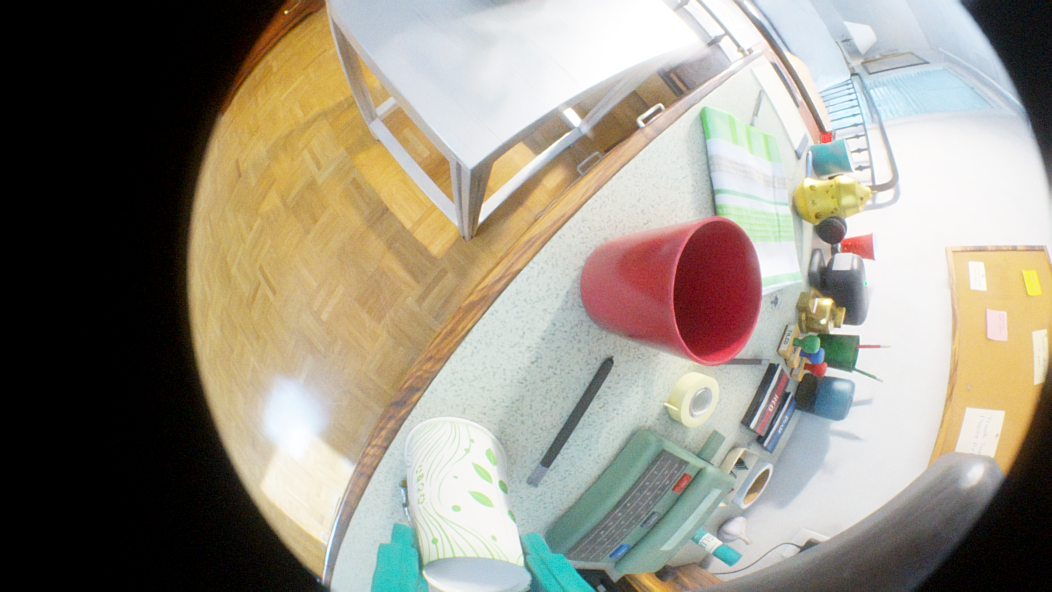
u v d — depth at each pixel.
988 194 0.220
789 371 0.397
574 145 0.998
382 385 0.615
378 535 0.080
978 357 0.164
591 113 0.763
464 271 0.795
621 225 0.218
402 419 0.126
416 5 0.153
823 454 0.362
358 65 0.264
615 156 0.215
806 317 0.395
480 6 0.206
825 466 0.339
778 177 0.334
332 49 0.338
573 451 0.192
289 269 0.414
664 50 0.374
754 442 0.348
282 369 0.352
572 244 0.196
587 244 0.202
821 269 0.426
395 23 0.146
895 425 0.278
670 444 0.201
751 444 0.343
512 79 0.247
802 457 0.391
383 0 0.116
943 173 0.425
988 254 0.205
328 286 0.522
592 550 0.153
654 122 0.239
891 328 0.415
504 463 0.151
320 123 0.428
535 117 0.265
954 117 0.381
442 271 0.756
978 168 0.263
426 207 0.720
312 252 0.480
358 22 0.107
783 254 0.332
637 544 0.175
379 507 0.094
